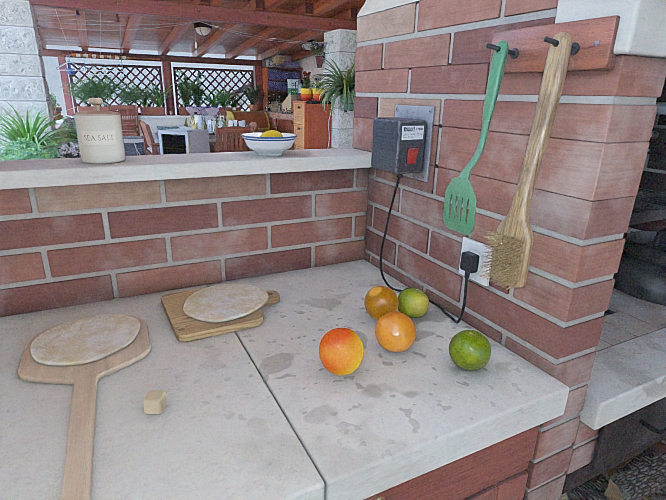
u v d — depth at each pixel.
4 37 4.147
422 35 1.024
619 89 0.662
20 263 0.971
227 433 0.666
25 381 0.773
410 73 1.079
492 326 0.948
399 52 1.101
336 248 1.325
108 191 1.006
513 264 0.726
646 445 1.111
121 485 0.574
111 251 1.047
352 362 0.775
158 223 1.076
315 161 1.148
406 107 1.095
